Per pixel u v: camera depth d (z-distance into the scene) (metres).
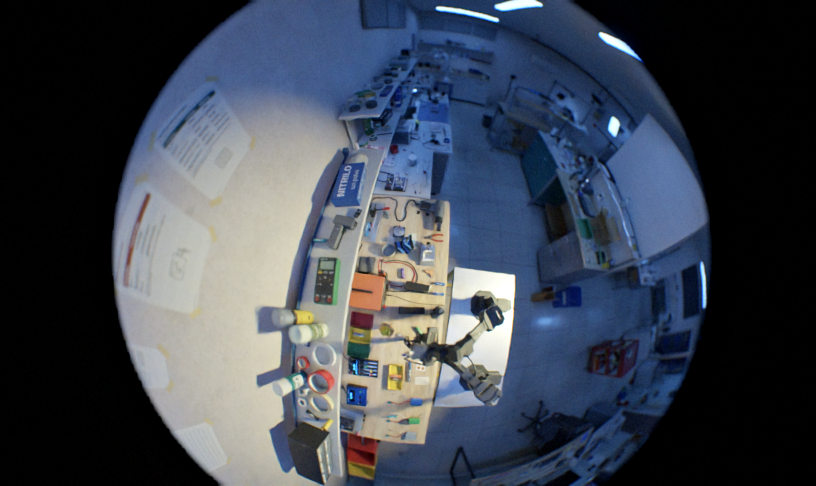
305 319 0.514
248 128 0.254
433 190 2.231
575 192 1.388
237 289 0.335
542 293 1.693
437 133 1.692
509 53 1.841
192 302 0.166
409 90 1.399
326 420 0.434
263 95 0.238
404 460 1.181
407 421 0.780
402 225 1.195
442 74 2.731
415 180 1.385
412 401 0.820
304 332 0.409
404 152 1.502
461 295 1.117
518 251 2.104
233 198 0.291
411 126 1.623
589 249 1.186
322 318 0.577
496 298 1.099
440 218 1.147
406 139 1.546
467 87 2.971
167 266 0.096
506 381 1.575
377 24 0.467
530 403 1.421
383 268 1.101
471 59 2.310
